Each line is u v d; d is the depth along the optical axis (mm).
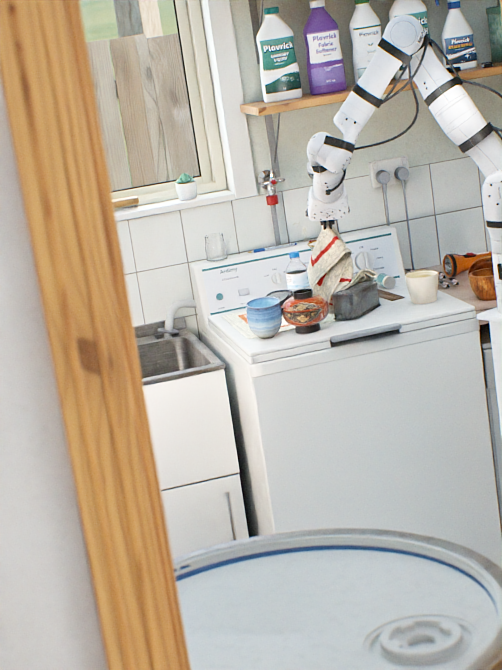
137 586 1346
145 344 4013
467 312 3596
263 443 3531
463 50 4051
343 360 3539
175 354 4037
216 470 3709
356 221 4207
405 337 3566
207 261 4015
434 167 4232
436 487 3666
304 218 4167
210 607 1961
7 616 1340
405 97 4176
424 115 4200
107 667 1366
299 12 4053
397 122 4184
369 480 3618
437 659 1724
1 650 1345
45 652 1356
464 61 4057
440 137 4225
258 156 4105
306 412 3542
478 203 4287
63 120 1245
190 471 3692
